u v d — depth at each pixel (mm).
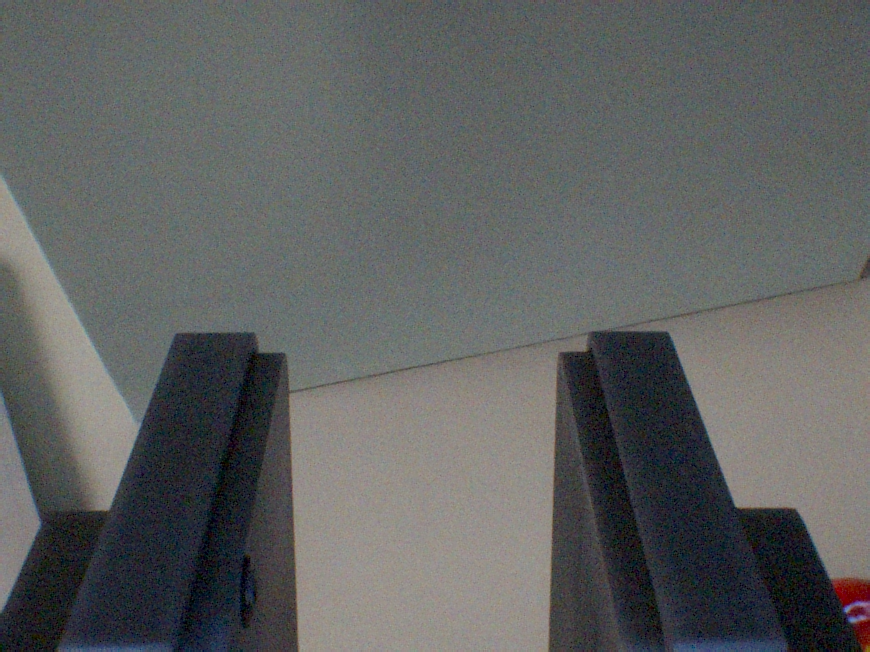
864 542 263
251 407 97
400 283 244
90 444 271
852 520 264
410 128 200
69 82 179
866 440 270
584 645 90
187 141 194
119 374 254
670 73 202
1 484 262
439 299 253
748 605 74
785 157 232
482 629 258
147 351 249
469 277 248
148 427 91
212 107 188
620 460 90
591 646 86
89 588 75
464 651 257
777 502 266
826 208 252
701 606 74
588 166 221
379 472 268
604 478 88
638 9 187
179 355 101
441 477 268
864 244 267
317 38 178
